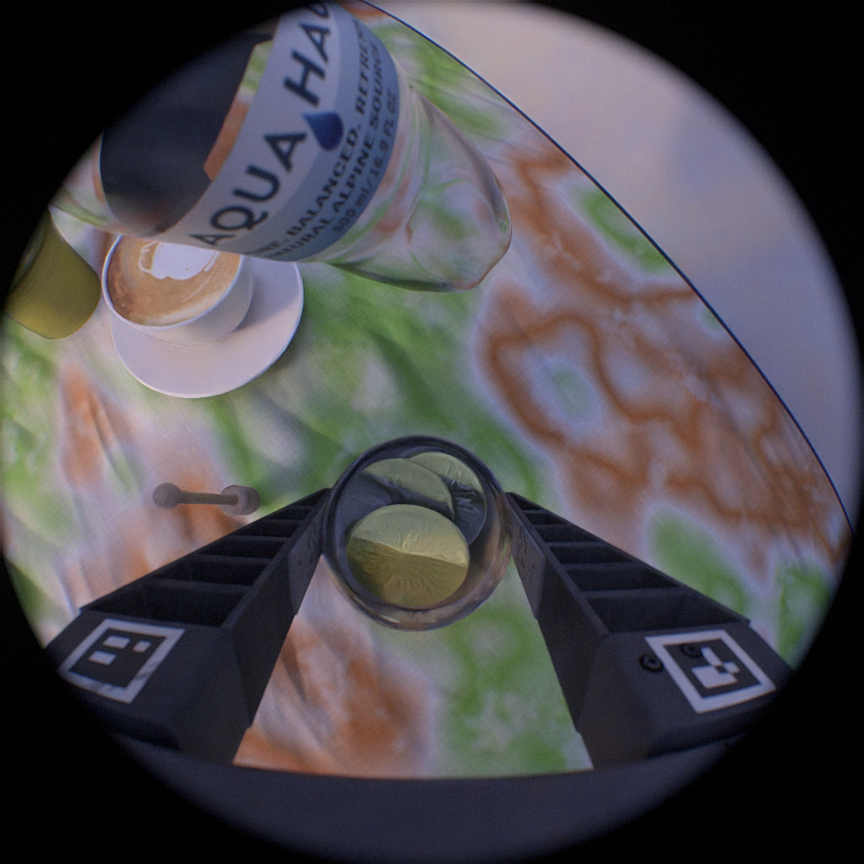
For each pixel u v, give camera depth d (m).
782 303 0.283
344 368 0.295
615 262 0.342
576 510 0.293
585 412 0.309
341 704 0.249
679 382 0.325
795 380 0.312
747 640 0.065
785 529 0.310
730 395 0.329
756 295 0.300
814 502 0.319
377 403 0.292
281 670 0.249
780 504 0.314
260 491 0.271
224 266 0.229
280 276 0.291
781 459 0.323
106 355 0.277
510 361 0.311
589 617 0.076
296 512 0.136
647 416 0.315
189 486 0.266
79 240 0.293
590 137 0.332
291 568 0.105
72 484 0.256
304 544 0.116
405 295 0.312
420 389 0.298
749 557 0.301
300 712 0.245
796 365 0.303
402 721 0.251
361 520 0.136
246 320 0.288
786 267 0.262
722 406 0.325
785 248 0.253
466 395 0.301
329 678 0.252
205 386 0.265
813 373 0.292
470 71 0.376
